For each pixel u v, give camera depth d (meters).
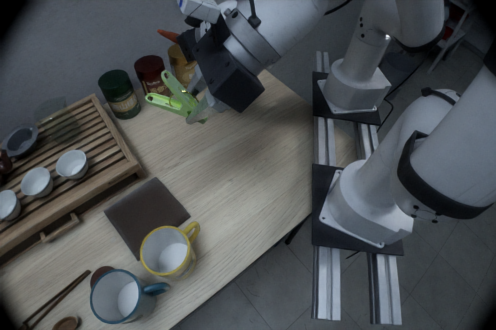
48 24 0.442
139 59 0.601
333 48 1.283
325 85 0.634
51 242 0.454
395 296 0.401
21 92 0.494
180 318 0.404
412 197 0.207
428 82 1.981
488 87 0.119
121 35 0.570
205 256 0.463
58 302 0.395
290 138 0.625
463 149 0.148
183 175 0.552
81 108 0.570
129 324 0.393
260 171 0.568
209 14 0.228
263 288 1.091
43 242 0.428
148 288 0.358
